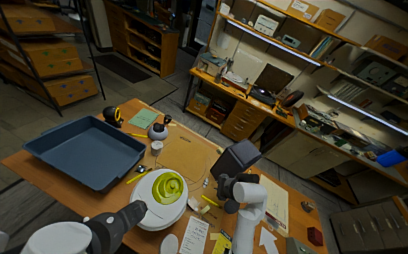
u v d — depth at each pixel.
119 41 2.979
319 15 1.575
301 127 1.851
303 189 2.233
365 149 1.975
